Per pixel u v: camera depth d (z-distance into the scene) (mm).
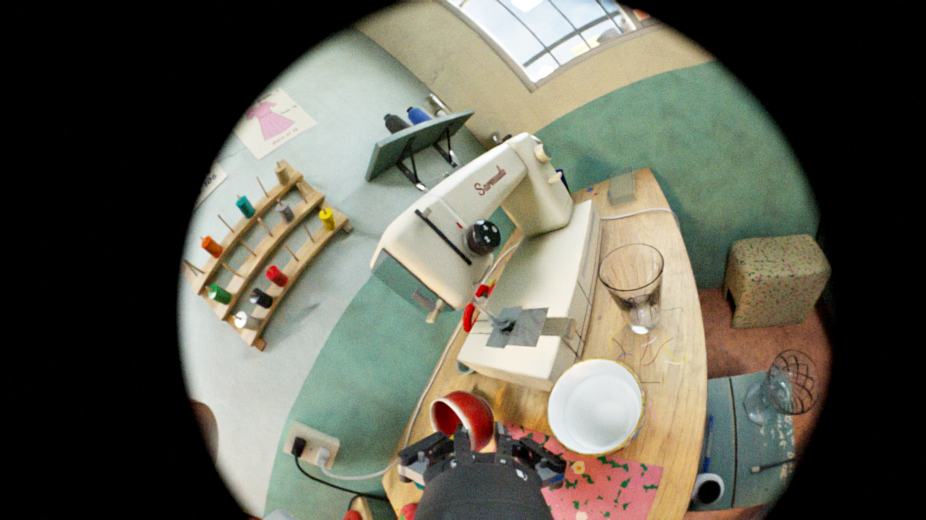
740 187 320
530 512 56
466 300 179
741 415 205
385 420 382
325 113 230
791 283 244
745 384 228
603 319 272
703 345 156
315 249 275
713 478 145
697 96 196
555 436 130
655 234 289
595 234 340
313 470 227
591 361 153
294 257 237
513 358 236
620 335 239
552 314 239
